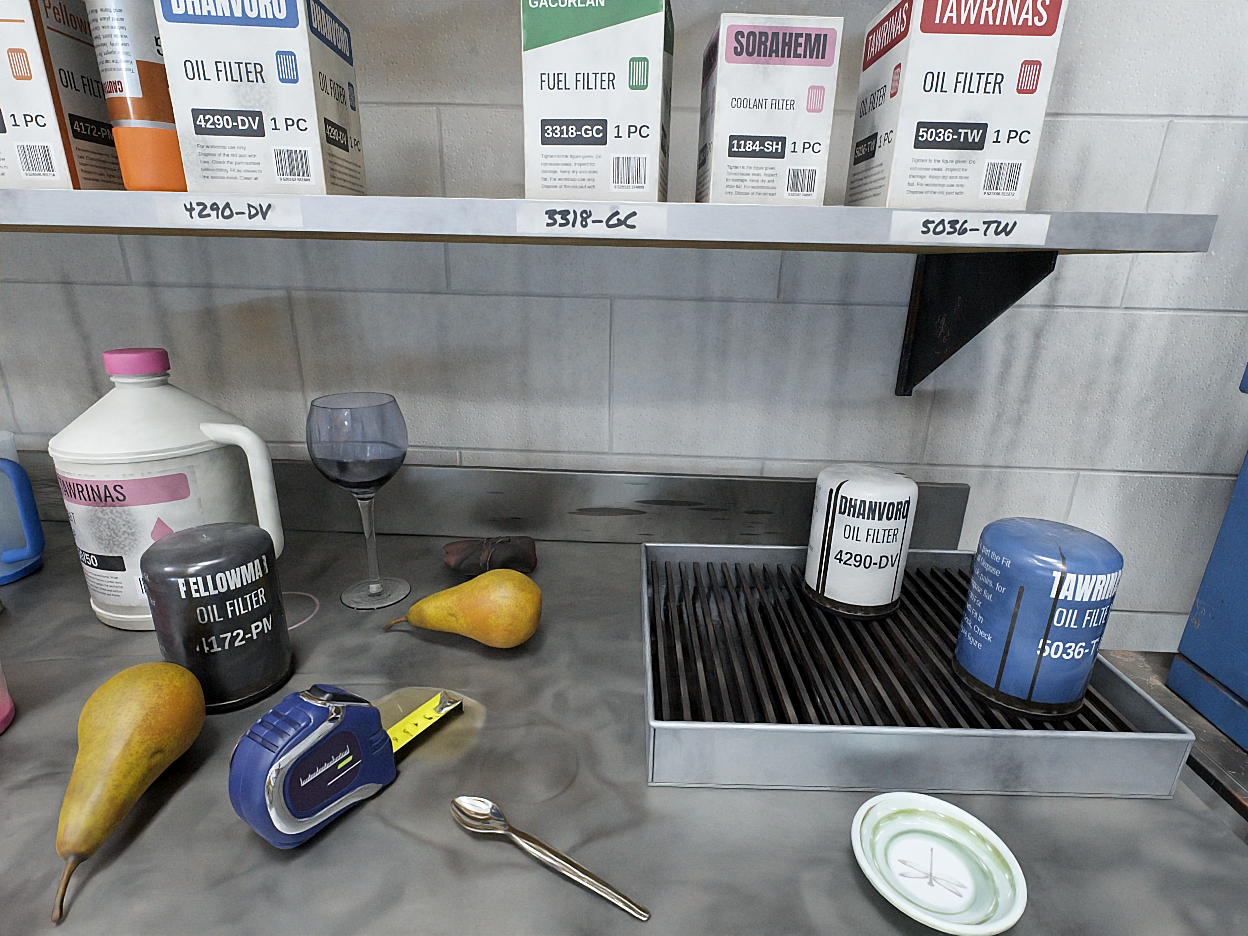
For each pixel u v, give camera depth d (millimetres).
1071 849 420
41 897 372
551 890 384
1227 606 652
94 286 806
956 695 516
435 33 702
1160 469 823
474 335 806
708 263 766
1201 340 770
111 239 787
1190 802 459
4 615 655
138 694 435
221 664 511
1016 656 475
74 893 375
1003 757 450
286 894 377
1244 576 635
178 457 600
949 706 498
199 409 641
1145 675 746
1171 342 772
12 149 500
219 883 383
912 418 815
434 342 811
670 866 401
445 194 754
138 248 789
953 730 443
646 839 419
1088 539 476
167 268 795
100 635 625
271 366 830
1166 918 376
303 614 670
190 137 483
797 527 836
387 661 596
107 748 409
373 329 809
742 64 469
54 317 821
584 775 470
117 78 493
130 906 368
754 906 377
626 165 487
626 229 465
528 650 618
